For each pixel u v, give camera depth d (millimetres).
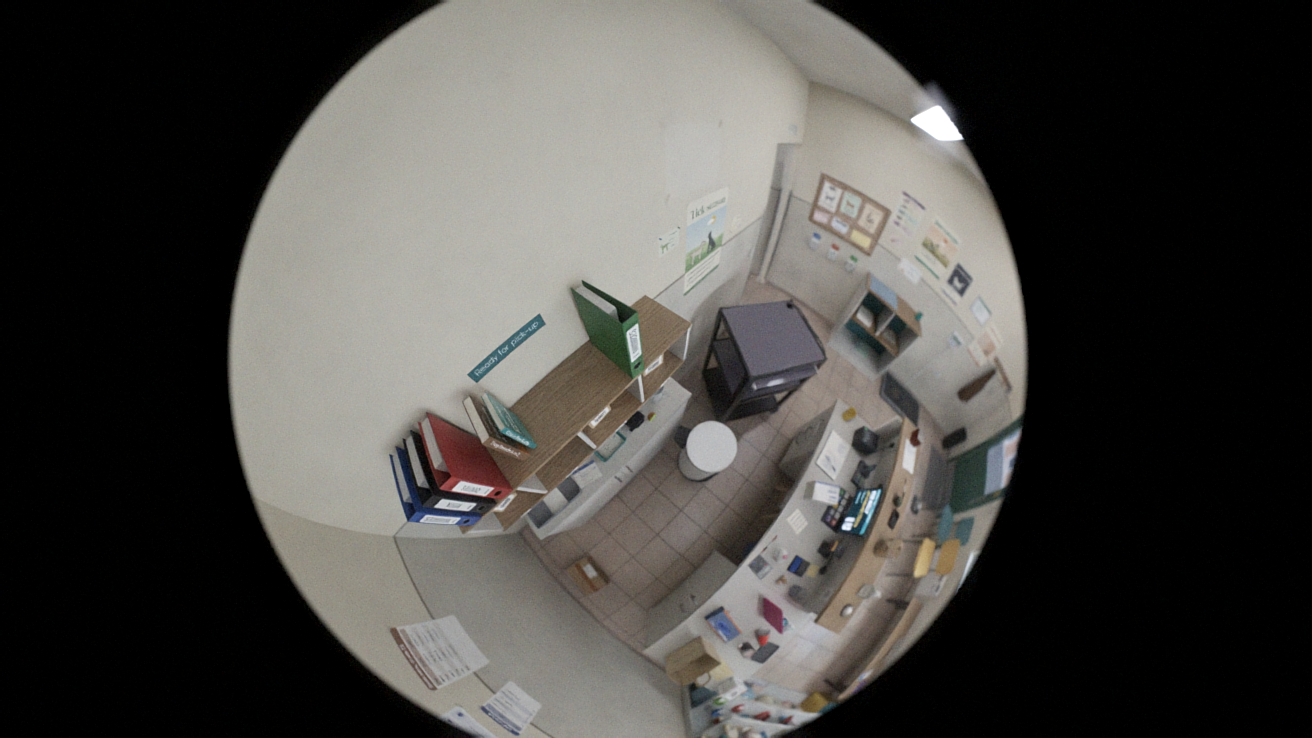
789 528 1013
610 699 418
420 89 119
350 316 276
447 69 121
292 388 161
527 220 509
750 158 989
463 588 714
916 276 1175
